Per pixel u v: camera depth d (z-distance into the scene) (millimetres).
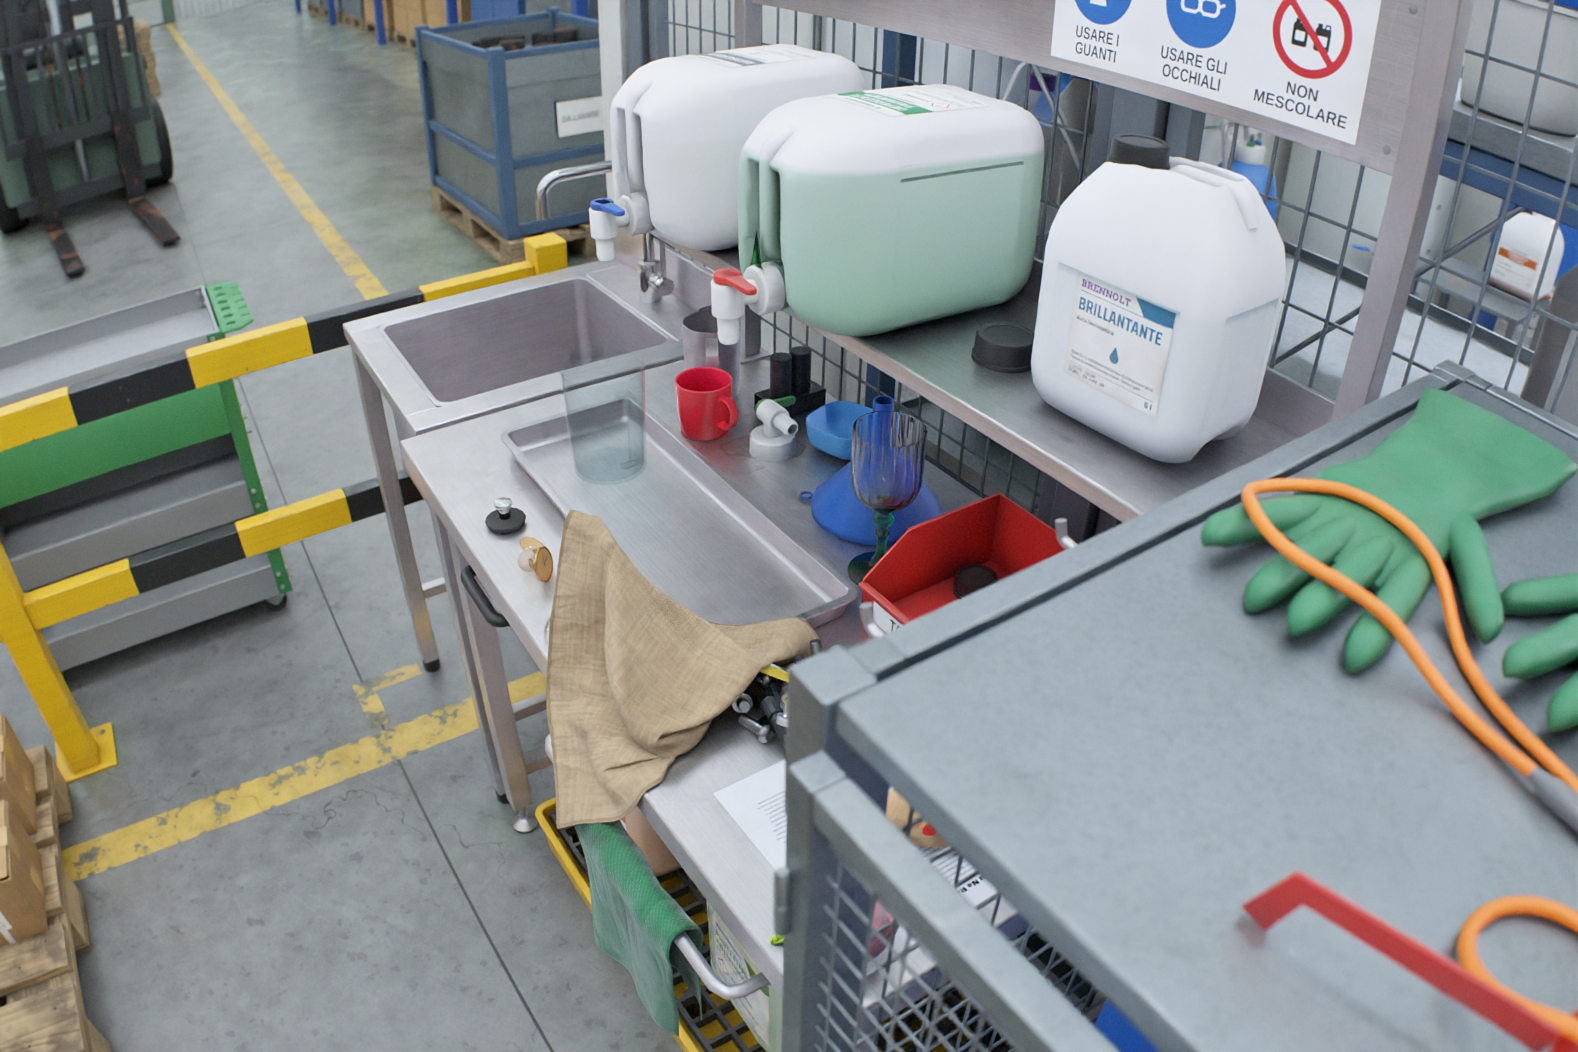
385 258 4615
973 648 497
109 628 2217
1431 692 466
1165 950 356
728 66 1204
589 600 1056
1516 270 2533
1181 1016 332
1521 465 615
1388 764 428
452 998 1667
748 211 1054
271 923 1760
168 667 2322
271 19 13703
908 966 452
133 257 4819
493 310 1995
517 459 1420
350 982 1674
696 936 958
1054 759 437
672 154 1190
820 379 2703
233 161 6356
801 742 498
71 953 1519
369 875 1873
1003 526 1251
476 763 2130
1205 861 389
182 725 2166
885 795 544
